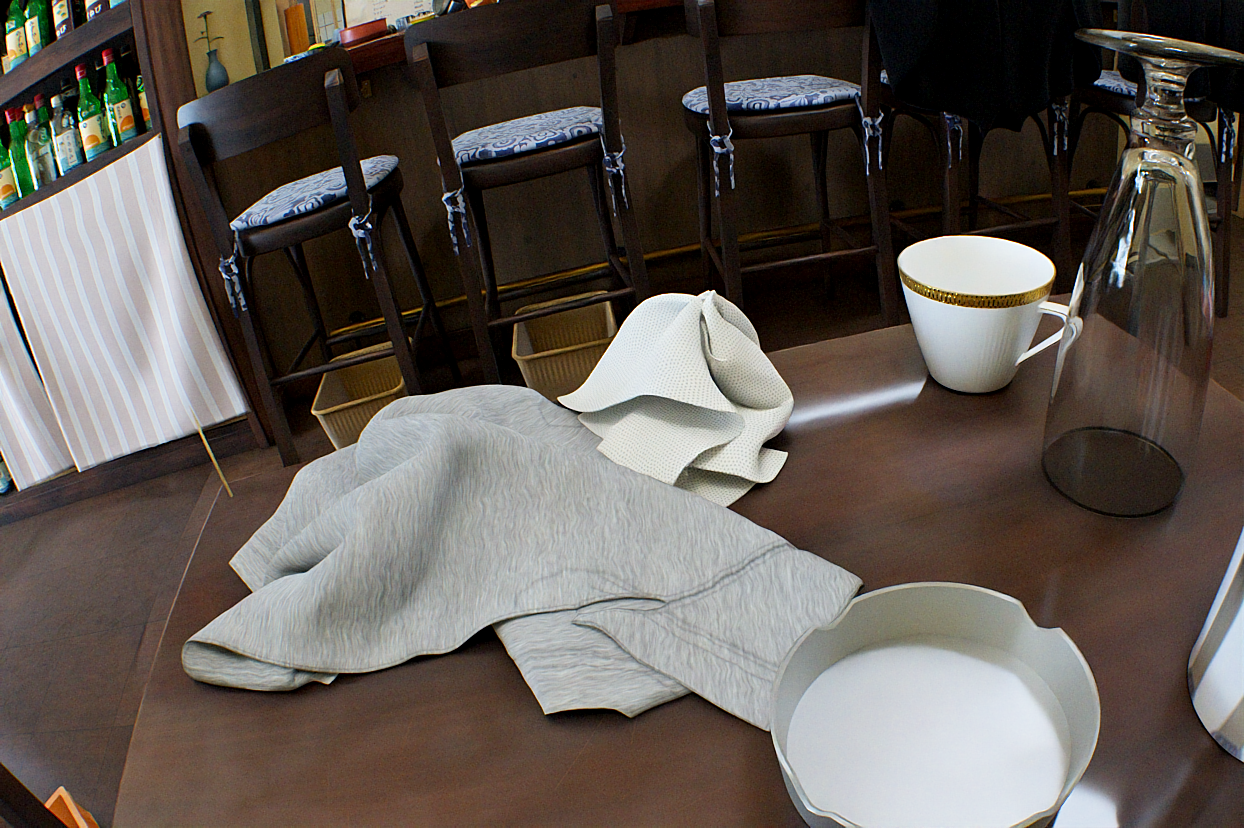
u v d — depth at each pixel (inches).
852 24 54.86
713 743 9.25
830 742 8.91
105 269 53.40
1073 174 92.28
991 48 57.06
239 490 14.91
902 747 8.72
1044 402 15.20
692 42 71.36
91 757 35.07
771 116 58.33
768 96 58.94
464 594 11.39
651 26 69.26
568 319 76.41
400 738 9.36
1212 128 97.65
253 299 54.17
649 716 9.68
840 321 80.82
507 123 63.38
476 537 12.02
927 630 10.21
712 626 10.77
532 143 54.40
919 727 8.95
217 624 9.98
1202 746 8.07
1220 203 70.64
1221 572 10.58
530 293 74.79
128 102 48.48
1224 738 7.89
